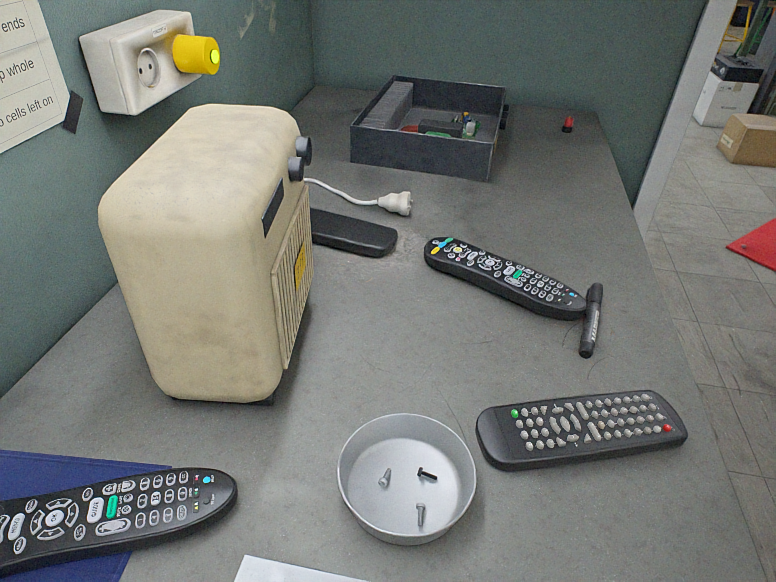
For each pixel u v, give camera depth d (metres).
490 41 1.171
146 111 0.666
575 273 0.699
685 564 0.400
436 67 1.225
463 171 0.906
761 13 3.696
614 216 0.826
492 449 0.457
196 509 0.394
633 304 0.651
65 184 0.550
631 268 0.713
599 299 0.634
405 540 0.389
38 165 0.513
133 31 0.555
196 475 0.416
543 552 0.404
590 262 0.721
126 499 0.394
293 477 0.447
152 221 0.362
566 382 0.544
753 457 1.489
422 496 0.436
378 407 0.509
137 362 0.545
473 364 0.560
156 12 0.635
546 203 0.852
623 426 0.480
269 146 0.443
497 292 0.644
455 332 0.599
